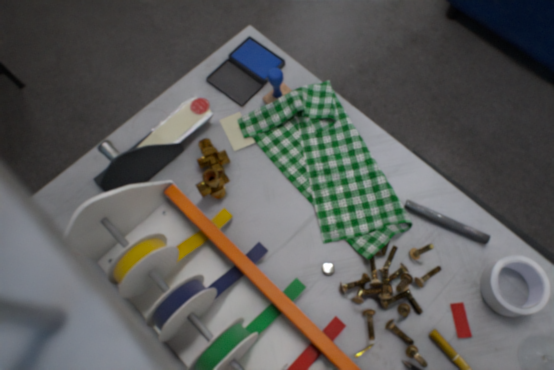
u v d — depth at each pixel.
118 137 0.831
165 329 0.569
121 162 0.698
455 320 0.702
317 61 2.003
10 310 0.138
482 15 1.915
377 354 0.684
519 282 0.724
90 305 0.173
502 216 1.715
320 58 2.009
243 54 0.884
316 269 0.735
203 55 2.020
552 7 1.663
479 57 2.006
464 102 1.916
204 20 2.097
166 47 2.039
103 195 0.626
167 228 0.753
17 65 2.006
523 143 1.839
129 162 0.713
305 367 0.644
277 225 0.764
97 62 2.010
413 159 0.810
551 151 1.824
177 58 2.015
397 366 0.678
